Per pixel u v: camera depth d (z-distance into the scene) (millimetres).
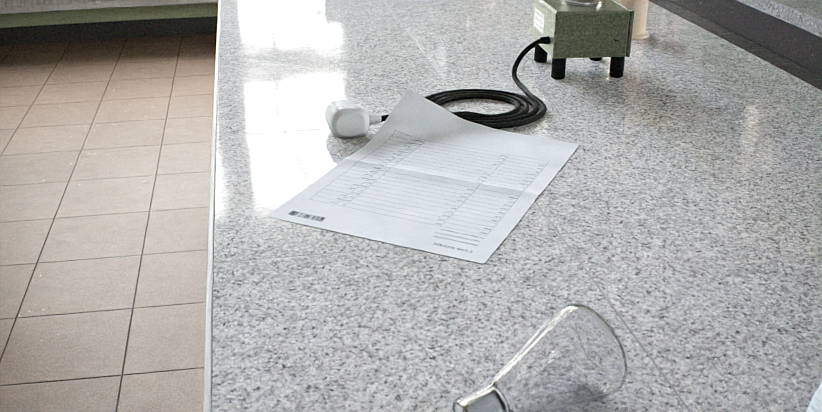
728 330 638
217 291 677
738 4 1855
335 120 964
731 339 627
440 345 617
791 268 724
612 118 1056
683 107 1099
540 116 1044
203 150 3287
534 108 1062
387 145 960
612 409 554
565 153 948
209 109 3711
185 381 1999
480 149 954
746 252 749
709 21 1973
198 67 4274
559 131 1011
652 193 858
